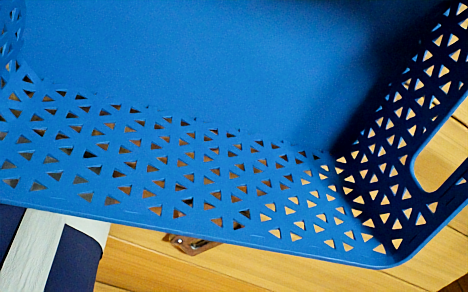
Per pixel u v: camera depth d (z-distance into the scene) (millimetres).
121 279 450
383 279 485
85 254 287
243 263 448
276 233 420
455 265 478
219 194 380
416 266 474
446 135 355
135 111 319
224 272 455
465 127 354
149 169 356
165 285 463
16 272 238
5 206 265
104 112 317
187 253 416
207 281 464
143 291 467
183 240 400
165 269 445
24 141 310
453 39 300
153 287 464
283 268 458
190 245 410
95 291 438
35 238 259
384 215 415
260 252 438
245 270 456
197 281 462
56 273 264
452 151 367
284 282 475
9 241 252
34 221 267
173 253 429
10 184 276
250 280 468
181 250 427
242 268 453
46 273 248
